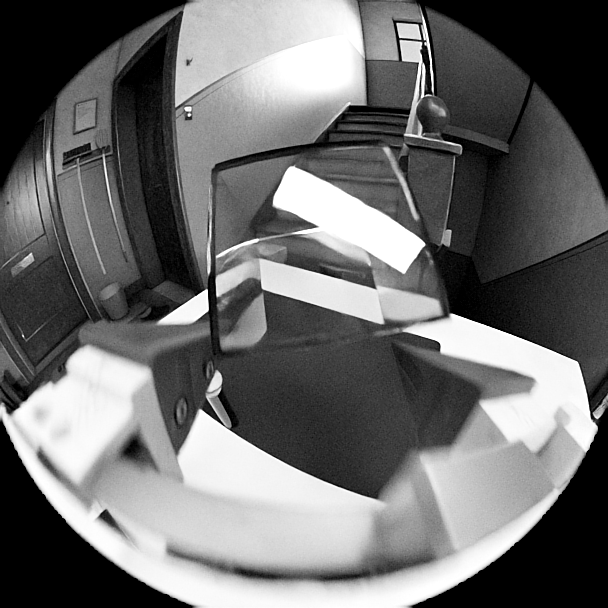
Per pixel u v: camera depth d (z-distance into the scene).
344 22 1.454
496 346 0.403
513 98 0.831
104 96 0.791
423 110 0.383
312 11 0.955
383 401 0.334
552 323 0.895
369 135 1.998
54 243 1.115
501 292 2.015
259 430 0.301
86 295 1.440
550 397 0.250
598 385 0.309
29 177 0.595
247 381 0.376
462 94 1.293
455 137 2.083
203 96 0.873
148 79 0.875
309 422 0.312
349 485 0.229
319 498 0.219
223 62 0.815
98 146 1.026
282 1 0.643
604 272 0.340
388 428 0.294
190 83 0.751
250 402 0.341
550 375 0.293
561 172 0.640
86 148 0.932
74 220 1.151
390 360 0.403
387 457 0.256
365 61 2.484
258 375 0.387
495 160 2.243
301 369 0.397
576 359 0.538
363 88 2.751
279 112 1.466
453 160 0.410
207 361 0.067
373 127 2.119
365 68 2.576
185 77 0.700
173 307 1.745
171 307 1.745
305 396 0.351
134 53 0.544
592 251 0.448
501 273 2.097
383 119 2.186
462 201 3.302
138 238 1.729
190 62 0.650
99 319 1.604
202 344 0.063
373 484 0.225
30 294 0.953
